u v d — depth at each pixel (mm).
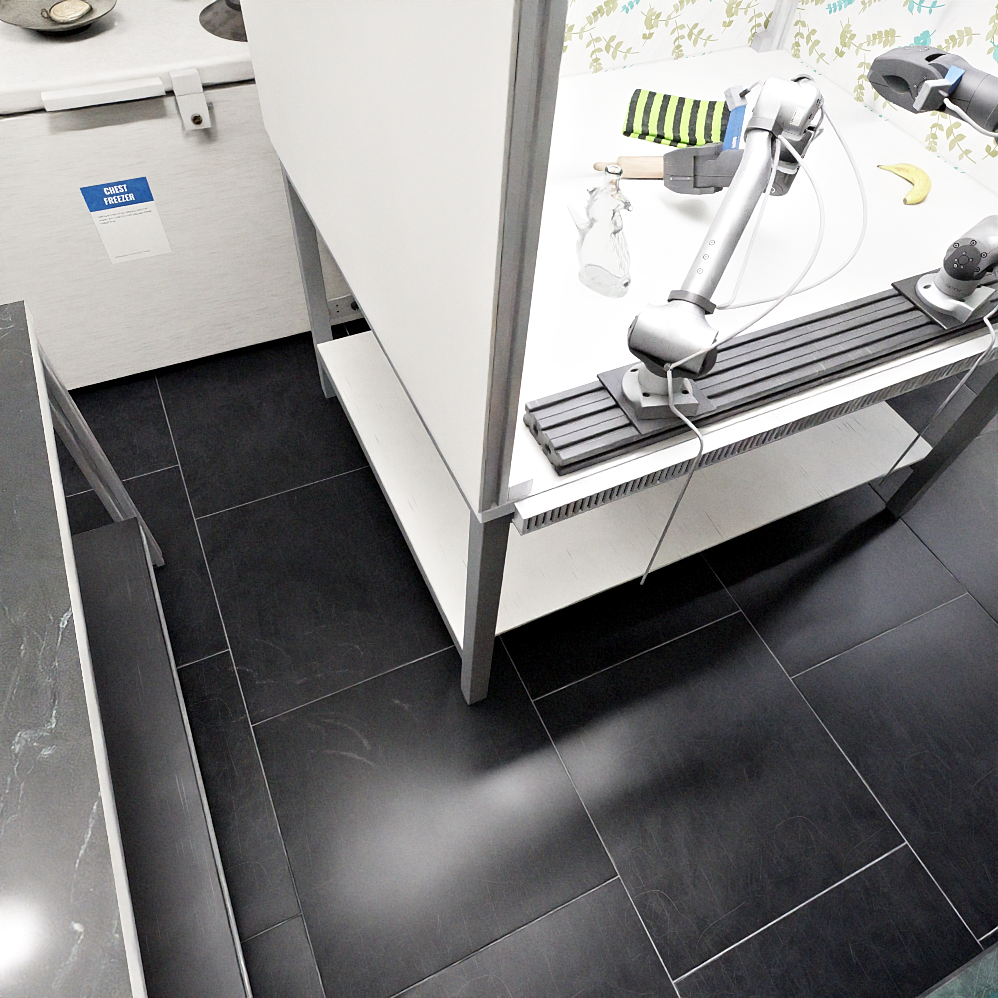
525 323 763
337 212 1203
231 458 2054
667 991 1380
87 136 1633
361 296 1240
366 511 1977
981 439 2275
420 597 1835
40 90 1528
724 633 1828
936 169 1642
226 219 1915
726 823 1563
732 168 1323
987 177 1590
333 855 1481
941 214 1534
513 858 1498
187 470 2021
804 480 1828
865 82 1776
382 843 1499
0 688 844
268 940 1388
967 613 1904
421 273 897
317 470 2048
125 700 1404
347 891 1445
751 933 1445
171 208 1833
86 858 748
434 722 1652
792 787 1616
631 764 1624
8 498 996
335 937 1398
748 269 1382
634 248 1399
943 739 1701
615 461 1086
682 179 1413
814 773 1637
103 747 844
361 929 1408
